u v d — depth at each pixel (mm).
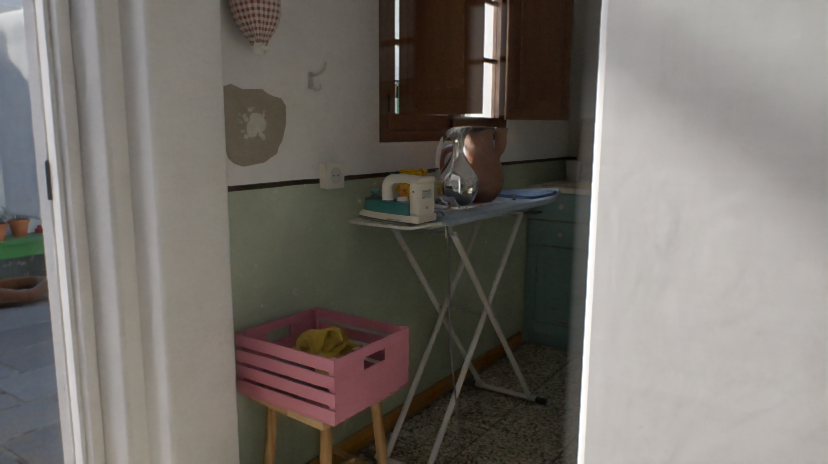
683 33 760
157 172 1410
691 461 823
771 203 731
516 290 3360
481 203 2293
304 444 2062
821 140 695
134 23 1376
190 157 1478
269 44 1632
